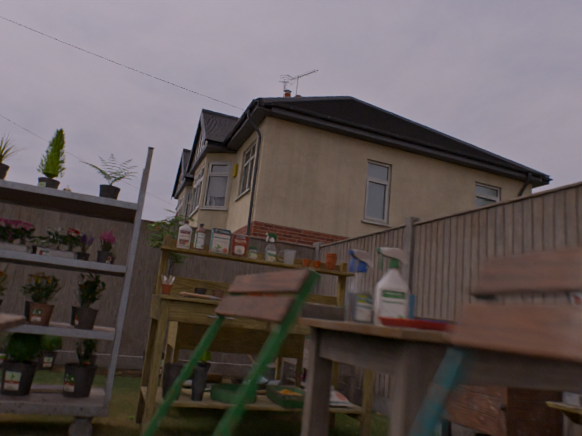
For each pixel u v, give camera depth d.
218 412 3.611
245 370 5.865
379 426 3.761
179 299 2.739
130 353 5.423
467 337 0.476
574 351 0.351
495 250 3.376
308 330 3.020
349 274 3.648
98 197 2.686
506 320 0.440
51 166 2.868
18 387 2.552
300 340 3.767
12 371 2.546
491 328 0.451
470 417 2.519
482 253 3.488
